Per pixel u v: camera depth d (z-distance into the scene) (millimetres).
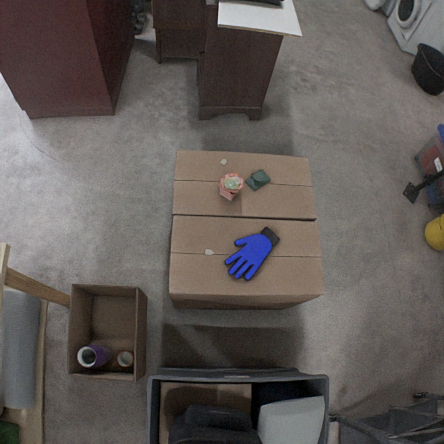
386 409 1387
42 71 1525
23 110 1823
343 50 2482
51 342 1408
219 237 1139
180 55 2102
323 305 1600
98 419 1288
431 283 1692
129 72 2128
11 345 1015
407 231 1816
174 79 2124
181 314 1530
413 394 1420
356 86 2292
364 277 1676
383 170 1980
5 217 1634
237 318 1544
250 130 1993
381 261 1722
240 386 1015
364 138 2072
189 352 1462
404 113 2245
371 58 2497
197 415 791
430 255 1766
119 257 1613
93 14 1278
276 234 1161
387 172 1978
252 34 1377
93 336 1442
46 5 1124
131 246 1641
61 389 1323
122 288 1260
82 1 1142
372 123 2143
